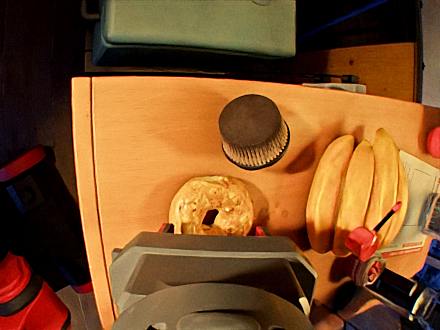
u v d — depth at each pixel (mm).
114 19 437
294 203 354
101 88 229
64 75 998
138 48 533
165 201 277
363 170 313
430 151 491
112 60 676
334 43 1563
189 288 90
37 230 894
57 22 935
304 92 325
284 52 603
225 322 70
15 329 436
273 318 79
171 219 265
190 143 276
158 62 754
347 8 1562
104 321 272
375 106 394
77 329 1225
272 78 1416
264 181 325
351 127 376
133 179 258
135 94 243
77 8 955
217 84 275
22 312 481
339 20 1058
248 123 245
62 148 1055
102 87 229
